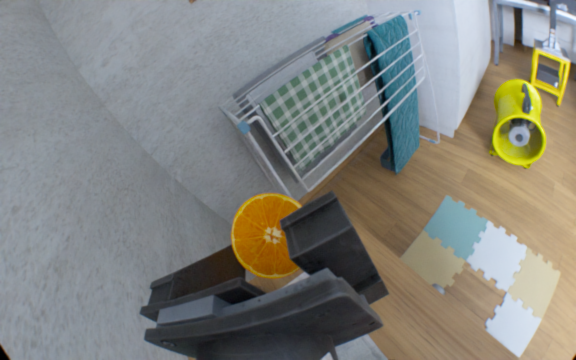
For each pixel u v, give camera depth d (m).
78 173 0.279
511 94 0.648
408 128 0.925
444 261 0.700
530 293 0.313
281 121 0.557
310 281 0.055
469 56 0.810
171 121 0.744
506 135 0.719
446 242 0.752
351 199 1.221
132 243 0.334
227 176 0.995
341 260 0.069
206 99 0.788
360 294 0.079
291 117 0.574
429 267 0.725
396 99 0.770
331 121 0.651
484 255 0.592
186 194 0.848
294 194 1.298
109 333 0.135
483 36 0.931
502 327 0.321
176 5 0.544
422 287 0.178
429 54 0.874
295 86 0.534
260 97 0.625
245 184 1.072
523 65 1.031
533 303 0.271
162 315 0.061
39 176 0.161
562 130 0.516
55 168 0.211
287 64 0.694
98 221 0.273
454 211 0.823
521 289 0.362
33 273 0.077
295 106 0.564
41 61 0.210
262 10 0.727
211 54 0.715
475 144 0.979
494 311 0.398
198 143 0.848
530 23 0.764
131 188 0.468
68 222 0.193
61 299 0.100
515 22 1.082
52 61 0.266
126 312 0.194
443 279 0.649
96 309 0.146
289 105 0.552
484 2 0.798
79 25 0.346
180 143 0.803
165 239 0.467
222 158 0.942
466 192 0.848
